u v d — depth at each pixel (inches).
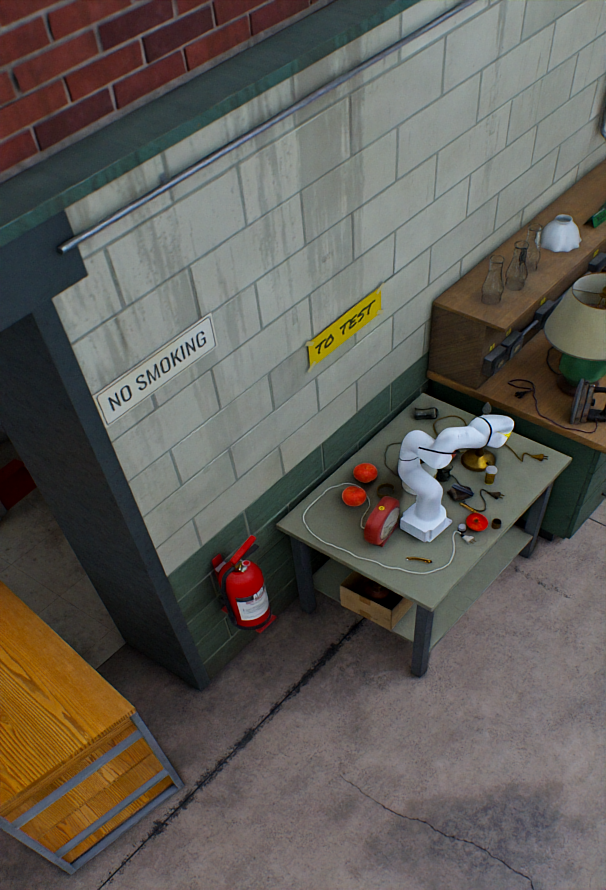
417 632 136.35
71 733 107.92
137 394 93.03
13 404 96.59
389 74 95.87
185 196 82.65
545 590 159.52
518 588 160.05
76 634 158.62
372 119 98.02
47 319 77.62
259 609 131.55
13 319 74.71
